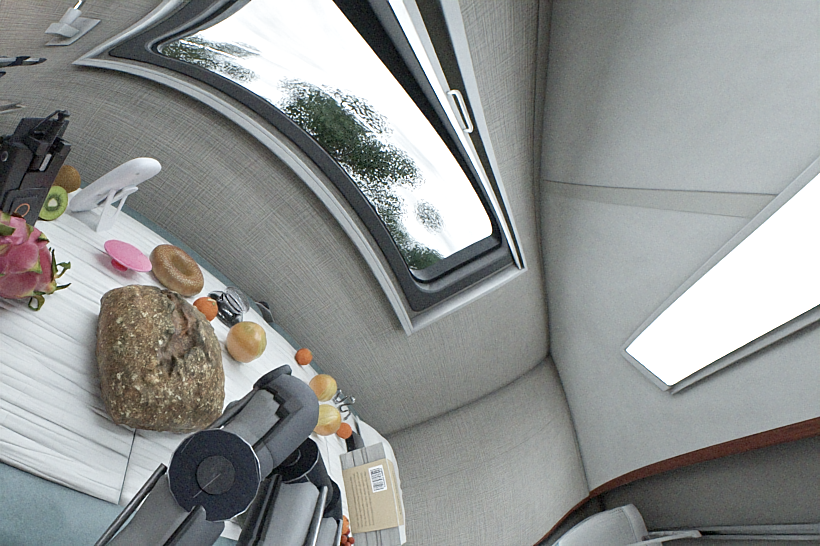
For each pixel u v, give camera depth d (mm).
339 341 710
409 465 908
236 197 444
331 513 69
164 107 278
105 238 360
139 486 266
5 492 199
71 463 234
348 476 564
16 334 238
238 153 354
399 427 972
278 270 576
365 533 504
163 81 195
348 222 388
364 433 738
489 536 491
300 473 58
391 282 495
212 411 274
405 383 763
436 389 729
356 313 613
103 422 265
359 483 538
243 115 251
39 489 215
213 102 235
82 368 270
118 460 261
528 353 308
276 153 310
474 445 659
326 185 358
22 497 205
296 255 529
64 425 241
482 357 516
